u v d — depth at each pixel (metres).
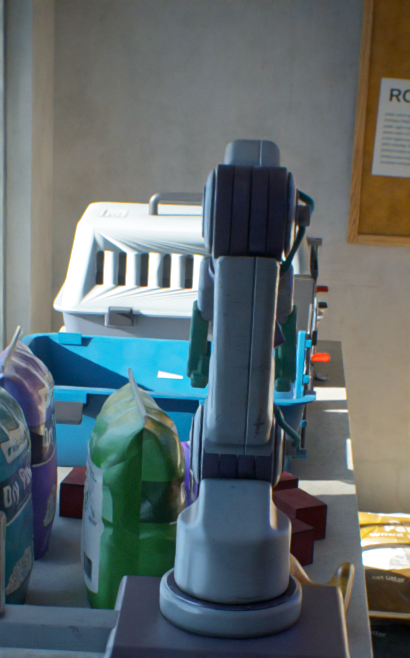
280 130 3.477
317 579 2.007
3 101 3.163
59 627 1.334
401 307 3.579
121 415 1.817
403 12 3.370
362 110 3.431
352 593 1.967
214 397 1.259
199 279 1.440
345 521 2.214
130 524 1.795
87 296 2.813
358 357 3.621
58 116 3.501
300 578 1.839
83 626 1.334
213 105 3.471
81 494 2.170
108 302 2.813
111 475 1.773
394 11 3.371
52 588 1.946
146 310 2.811
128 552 1.807
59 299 2.870
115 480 1.774
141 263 3.094
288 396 2.606
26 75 3.183
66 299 2.824
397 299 3.574
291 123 3.471
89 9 3.426
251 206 1.102
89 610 1.366
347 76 3.432
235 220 1.104
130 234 2.796
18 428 1.825
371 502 3.726
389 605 3.217
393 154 3.462
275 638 1.323
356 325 3.599
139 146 3.509
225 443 1.341
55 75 3.474
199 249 2.797
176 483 1.790
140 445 1.765
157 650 1.295
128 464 1.769
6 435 1.778
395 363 3.620
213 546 1.308
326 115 3.461
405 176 3.475
